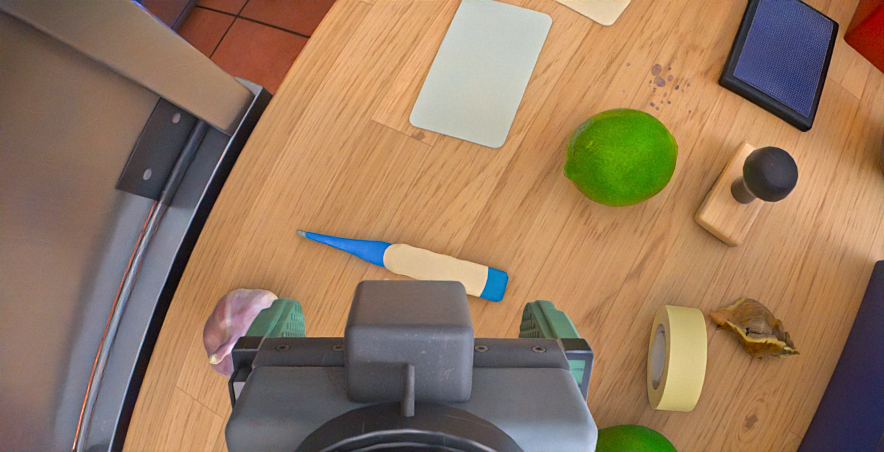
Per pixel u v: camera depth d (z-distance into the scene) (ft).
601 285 1.095
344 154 1.090
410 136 1.083
